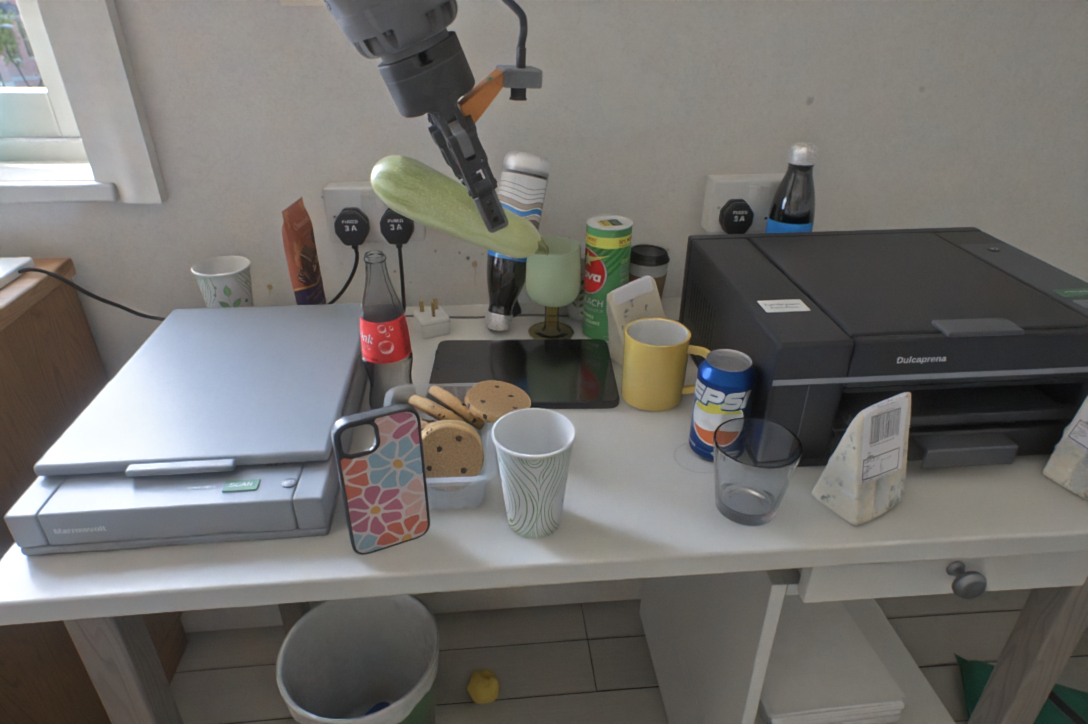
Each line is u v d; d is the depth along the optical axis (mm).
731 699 936
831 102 1084
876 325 734
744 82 1057
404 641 1252
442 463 716
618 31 1005
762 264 890
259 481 676
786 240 968
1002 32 1058
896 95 1088
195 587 627
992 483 761
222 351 876
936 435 759
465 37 991
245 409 760
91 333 1126
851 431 669
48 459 682
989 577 762
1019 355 731
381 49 571
